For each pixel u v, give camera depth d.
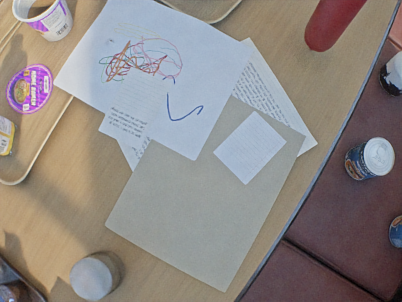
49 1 0.536
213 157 0.529
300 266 0.772
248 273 0.500
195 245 0.507
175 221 0.512
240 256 0.504
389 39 0.892
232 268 0.501
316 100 0.546
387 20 0.577
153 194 0.520
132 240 0.507
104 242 0.508
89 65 0.537
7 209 0.515
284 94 0.547
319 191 0.801
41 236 0.508
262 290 0.764
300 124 0.538
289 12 0.575
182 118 0.539
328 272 0.775
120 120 0.539
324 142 0.534
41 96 0.543
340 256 0.778
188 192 0.520
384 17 0.578
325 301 0.752
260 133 0.535
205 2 0.573
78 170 0.527
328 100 0.546
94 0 0.576
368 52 0.563
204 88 0.547
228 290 0.495
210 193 0.519
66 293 0.493
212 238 0.509
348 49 0.563
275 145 0.531
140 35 0.559
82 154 0.531
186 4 0.572
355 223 0.791
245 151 0.530
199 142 0.532
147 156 0.529
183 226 0.511
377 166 0.695
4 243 0.505
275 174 0.523
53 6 0.461
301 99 0.546
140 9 0.558
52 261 0.502
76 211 0.516
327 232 0.787
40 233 0.509
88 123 0.540
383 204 0.794
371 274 0.764
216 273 0.500
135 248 0.507
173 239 0.508
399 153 0.816
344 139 0.824
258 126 0.537
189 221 0.512
